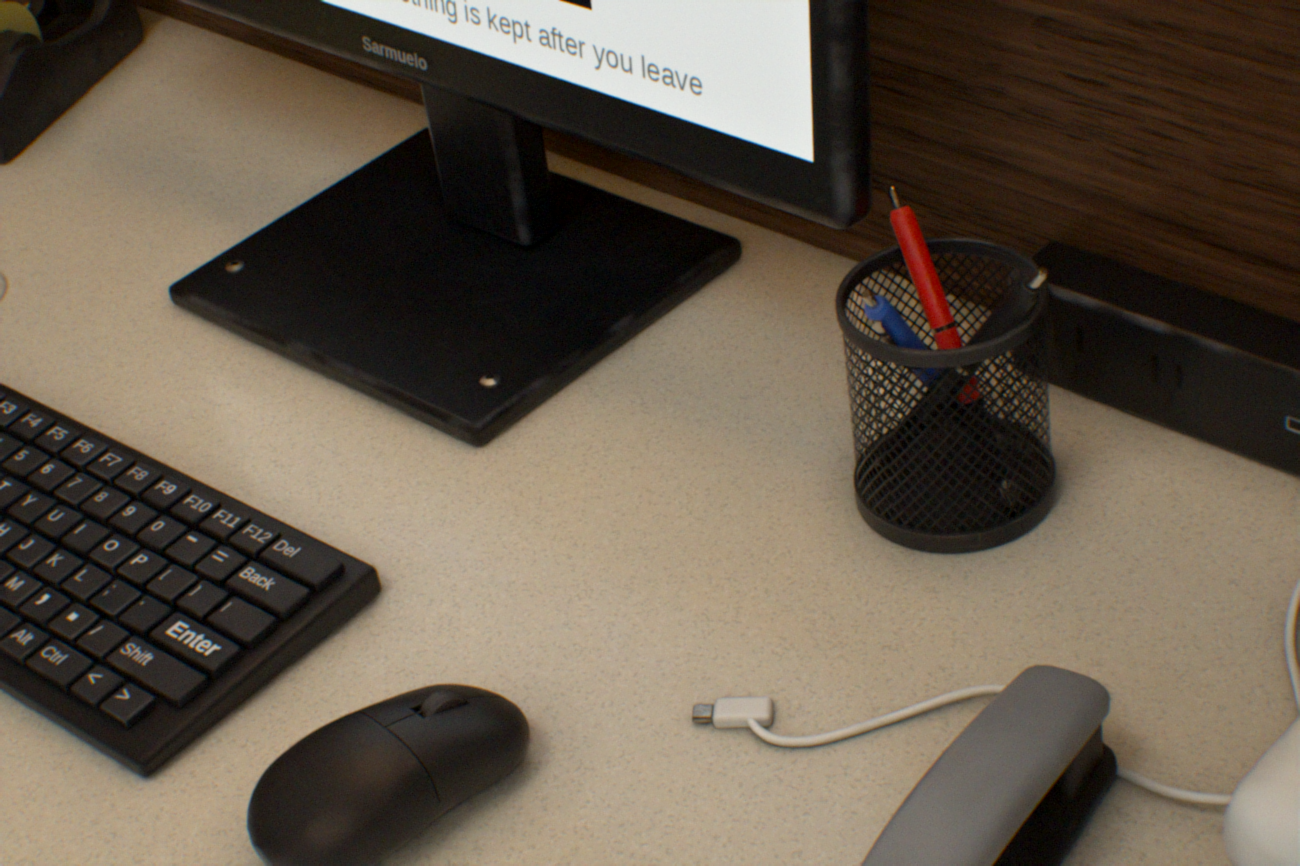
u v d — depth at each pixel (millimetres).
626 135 1026
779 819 872
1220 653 910
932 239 982
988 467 976
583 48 1020
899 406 941
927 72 1058
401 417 1103
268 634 969
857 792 877
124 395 1147
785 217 1174
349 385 1123
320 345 1137
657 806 885
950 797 787
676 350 1117
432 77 1101
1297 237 963
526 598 989
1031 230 1064
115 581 1003
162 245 1255
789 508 1014
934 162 1084
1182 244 1008
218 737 946
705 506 1022
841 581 972
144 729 937
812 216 971
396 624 987
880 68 1077
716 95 977
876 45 1071
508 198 1165
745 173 986
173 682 948
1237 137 958
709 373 1099
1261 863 581
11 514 1052
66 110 1393
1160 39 959
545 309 1137
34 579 1013
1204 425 1004
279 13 1161
